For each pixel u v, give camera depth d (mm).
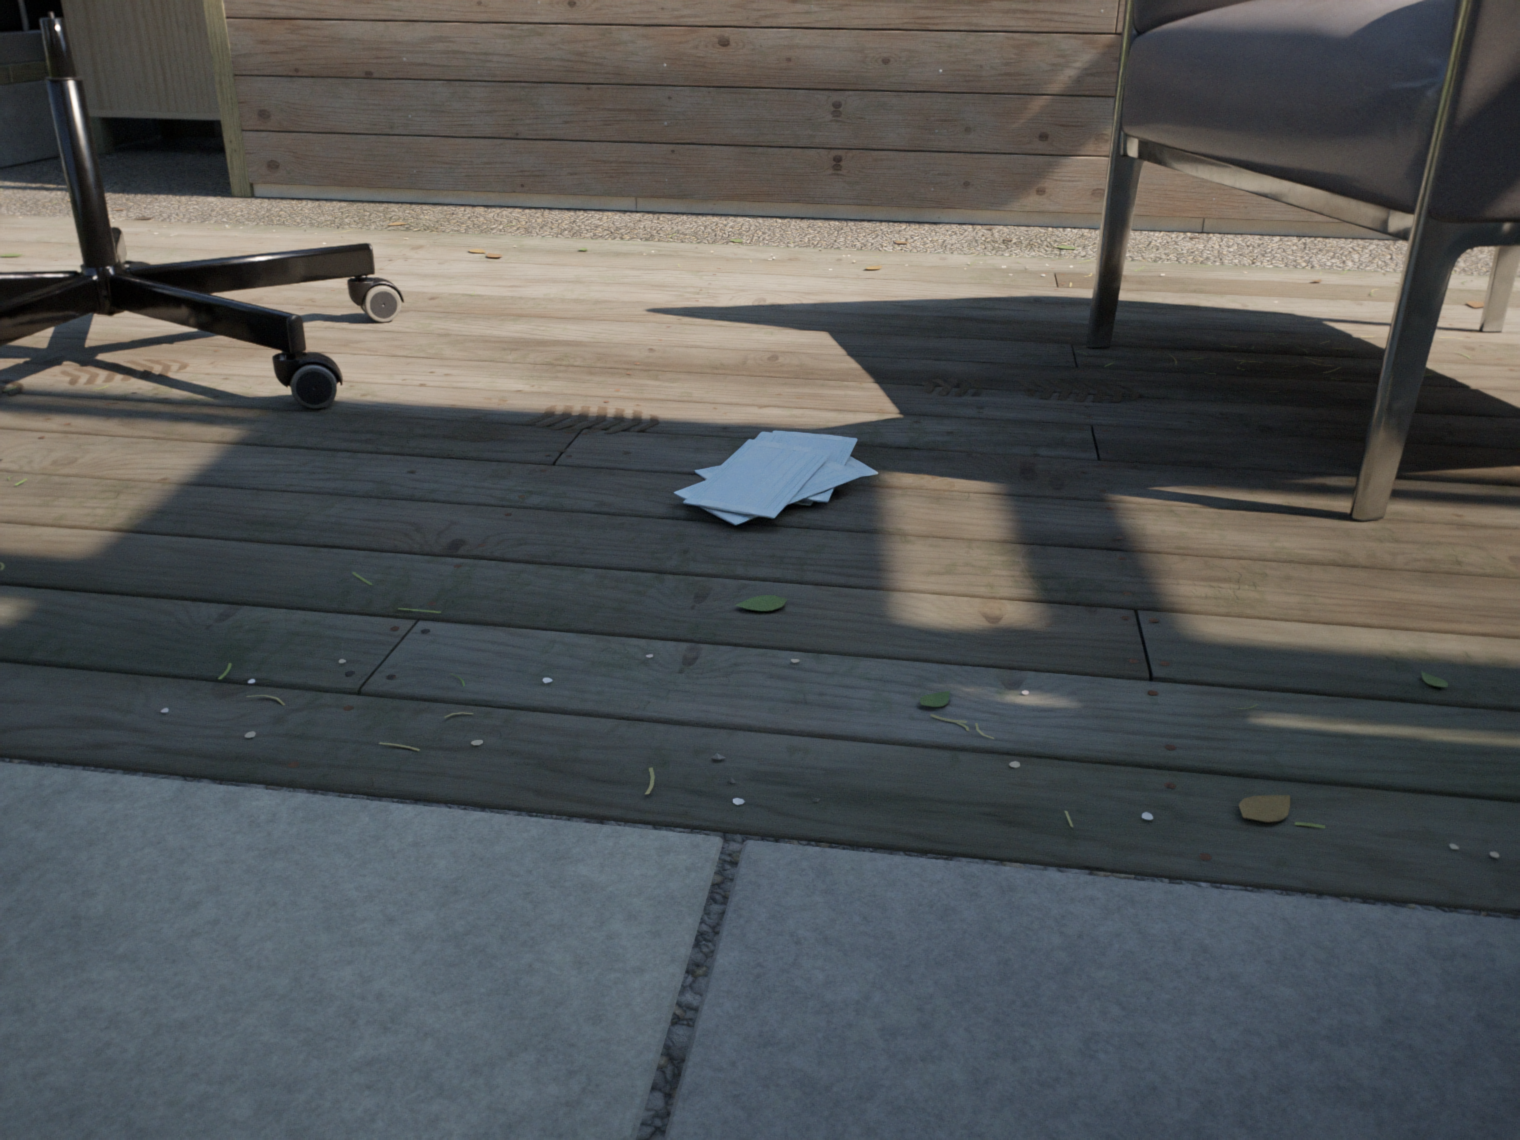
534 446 1496
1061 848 822
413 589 1153
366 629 1083
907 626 1098
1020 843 826
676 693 993
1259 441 1536
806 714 967
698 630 1088
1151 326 2031
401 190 2985
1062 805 864
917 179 2786
